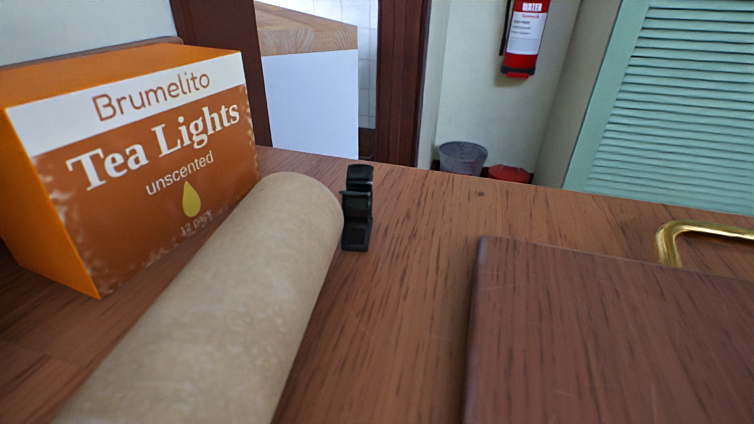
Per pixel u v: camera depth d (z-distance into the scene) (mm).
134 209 147
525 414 95
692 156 1226
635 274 141
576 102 1386
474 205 207
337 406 110
